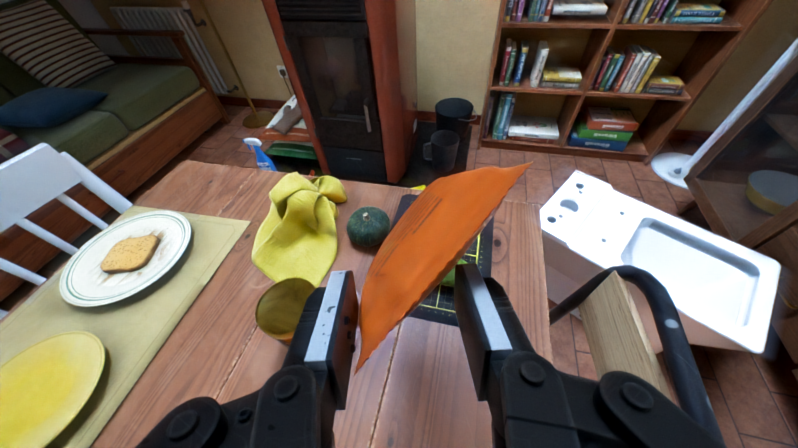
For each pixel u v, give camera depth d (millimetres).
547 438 51
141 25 2029
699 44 1391
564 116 1730
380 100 1242
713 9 1176
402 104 1362
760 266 812
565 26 1295
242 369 367
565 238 899
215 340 393
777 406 919
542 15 1300
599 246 882
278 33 1125
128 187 1635
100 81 1792
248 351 381
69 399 340
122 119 1578
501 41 1618
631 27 1245
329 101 1512
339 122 1379
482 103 1938
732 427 889
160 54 2175
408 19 1249
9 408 340
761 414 906
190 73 1893
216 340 393
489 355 69
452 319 393
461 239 82
